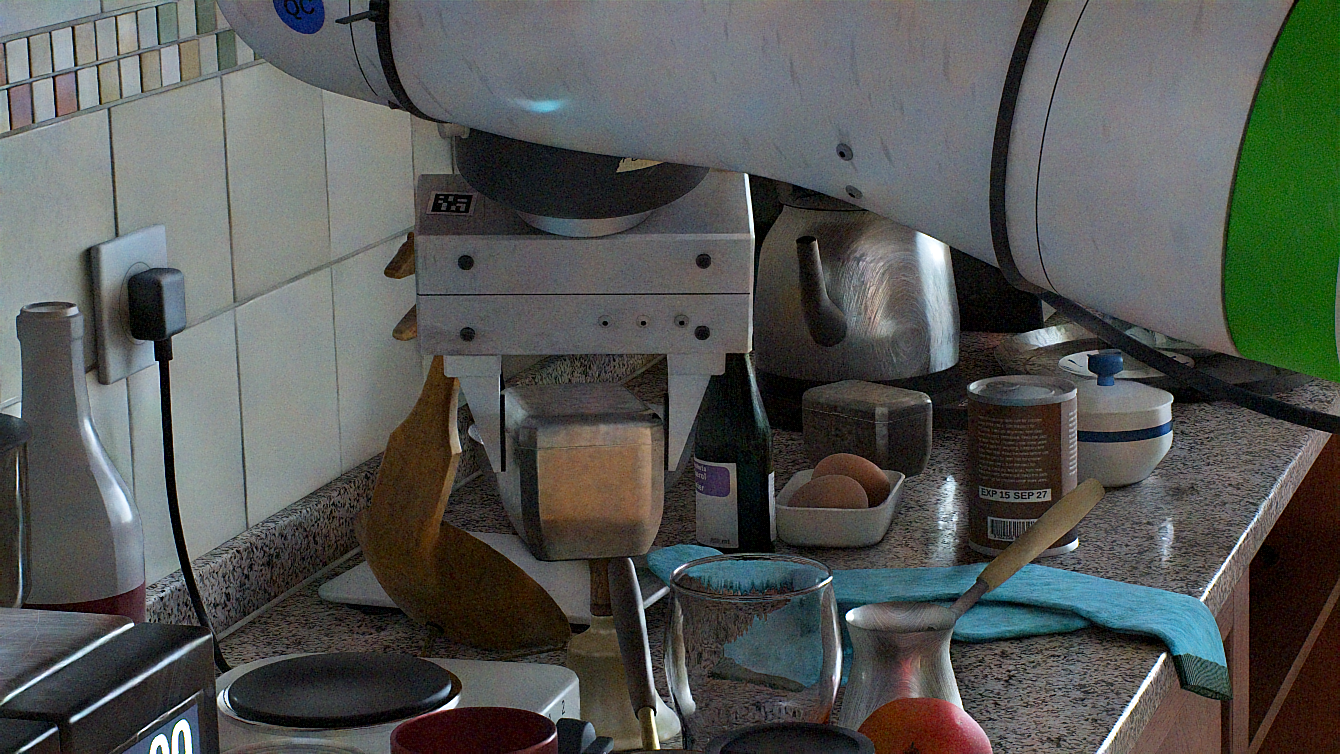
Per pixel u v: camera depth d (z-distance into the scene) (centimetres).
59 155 199.0
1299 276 97.3
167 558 213.9
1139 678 203.9
